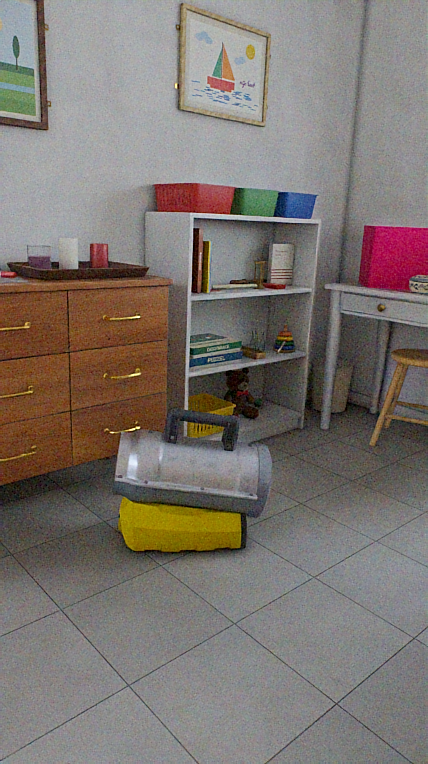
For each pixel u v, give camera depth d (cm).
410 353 272.2
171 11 223.6
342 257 331.2
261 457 176.8
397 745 115.4
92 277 187.5
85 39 203.9
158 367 205.9
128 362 196.6
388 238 256.6
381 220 308.6
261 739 115.5
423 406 286.2
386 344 313.0
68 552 177.2
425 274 260.1
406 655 140.0
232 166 262.1
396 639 145.4
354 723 120.1
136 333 196.0
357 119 310.4
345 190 320.1
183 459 171.4
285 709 122.9
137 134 226.3
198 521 174.6
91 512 201.8
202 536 175.6
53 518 196.8
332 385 288.4
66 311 176.6
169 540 174.9
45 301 171.3
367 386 331.6
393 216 302.9
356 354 334.0
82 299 179.3
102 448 197.8
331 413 320.4
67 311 177.5
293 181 290.9
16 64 189.4
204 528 175.0
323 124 295.7
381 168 304.0
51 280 178.0
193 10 227.6
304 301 279.0
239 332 287.3
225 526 176.7
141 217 236.4
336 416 315.6
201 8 232.1
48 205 209.0
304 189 297.7
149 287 195.1
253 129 265.3
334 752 113.3
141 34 217.5
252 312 290.2
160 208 233.9
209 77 241.1
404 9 281.7
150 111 227.7
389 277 261.9
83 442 192.0
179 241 222.3
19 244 205.3
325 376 287.9
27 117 195.7
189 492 171.7
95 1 203.1
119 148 222.5
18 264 198.4
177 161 241.7
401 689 129.5
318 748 114.0
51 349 176.2
